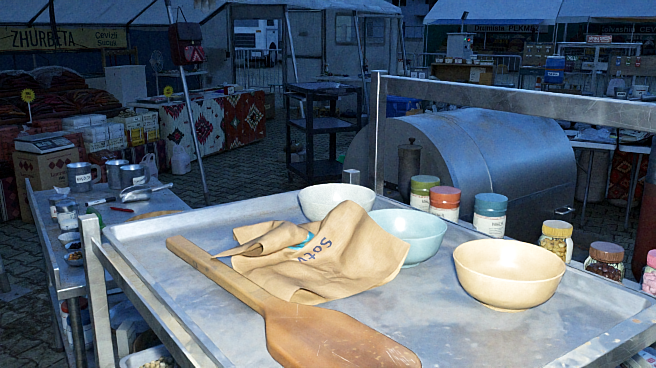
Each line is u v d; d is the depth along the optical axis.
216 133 7.160
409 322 0.604
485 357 0.541
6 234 4.472
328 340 0.533
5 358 2.798
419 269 0.738
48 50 8.929
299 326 0.558
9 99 5.729
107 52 9.644
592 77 9.914
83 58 9.639
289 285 0.635
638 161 4.603
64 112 5.852
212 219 0.908
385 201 0.946
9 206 4.744
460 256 0.673
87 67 9.754
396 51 10.249
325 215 0.838
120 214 2.341
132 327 2.181
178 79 11.852
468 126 2.543
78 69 9.589
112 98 6.439
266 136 8.569
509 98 0.971
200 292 0.670
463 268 0.618
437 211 1.224
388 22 10.193
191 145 6.712
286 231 0.711
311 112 5.272
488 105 1.010
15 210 4.788
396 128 2.489
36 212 2.142
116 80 8.159
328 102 10.876
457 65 7.933
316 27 10.842
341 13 10.530
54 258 1.718
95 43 9.725
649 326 0.524
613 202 5.267
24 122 5.465
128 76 8.281
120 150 5.786
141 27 10.685
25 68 8.734
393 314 0.621
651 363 1.294
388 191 2.507
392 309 0.632
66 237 2.039
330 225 0.750
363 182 2.730
